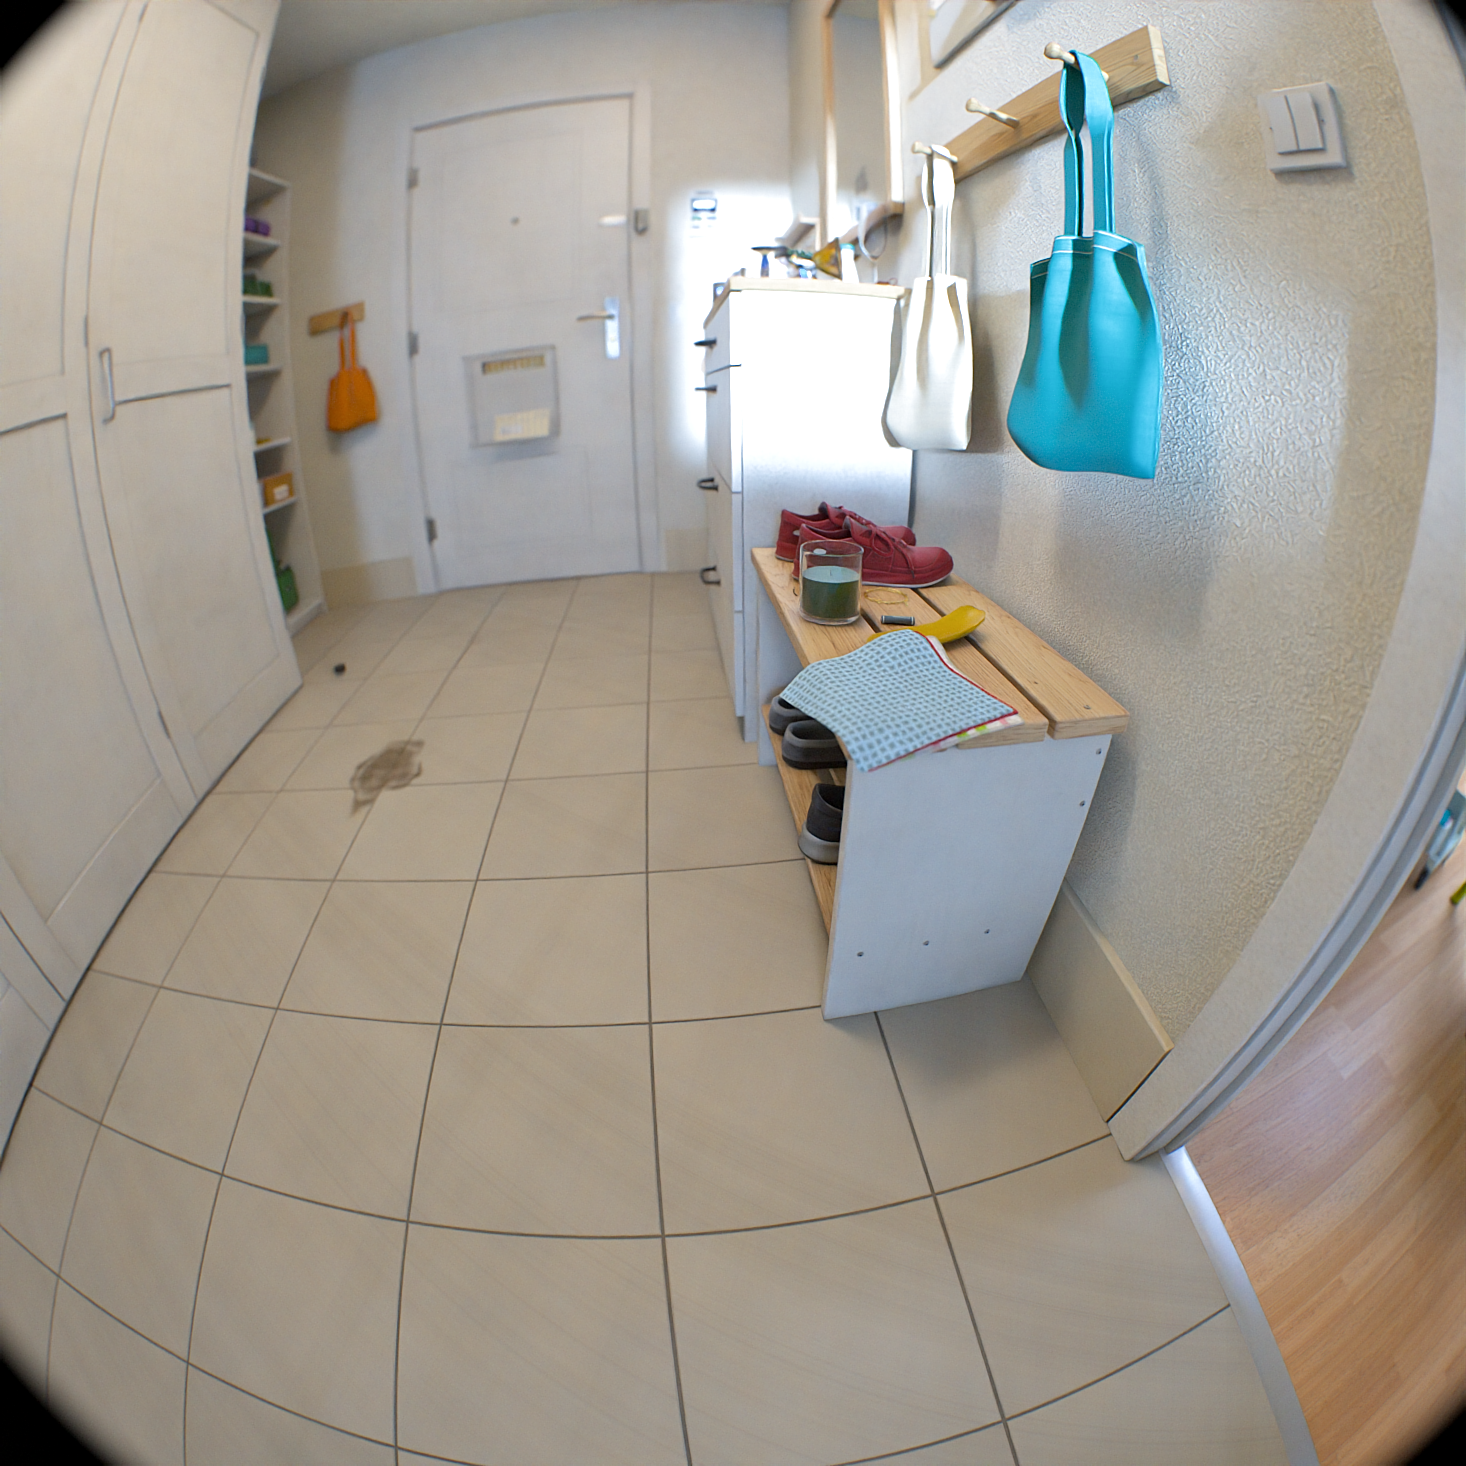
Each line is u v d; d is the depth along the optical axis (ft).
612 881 3.338
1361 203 0.581
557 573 8.144
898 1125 2.090
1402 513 0.824
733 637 4.267
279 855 3.304
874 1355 1.258
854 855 2.080
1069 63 1.120
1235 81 0.702
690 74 4.968
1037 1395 1.004
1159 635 1.836
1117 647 2.080
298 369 6.036
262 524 4.601
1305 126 0.576
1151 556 1.824
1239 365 1.231
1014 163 1.944
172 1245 1.037
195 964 2.406
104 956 2.222
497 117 4.886
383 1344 1.083
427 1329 1.194
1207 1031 1.487
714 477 5.049
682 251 6.302
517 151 5.222
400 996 2.534
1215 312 1.248
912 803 2.005
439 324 6.235
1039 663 2.277
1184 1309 1.124
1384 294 0.658
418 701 5.175
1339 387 0.910
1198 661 1.654
